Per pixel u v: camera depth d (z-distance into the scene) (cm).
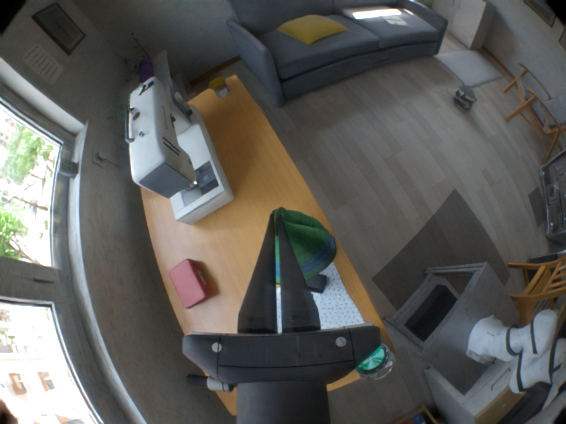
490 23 92.6
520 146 114.8
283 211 21.3
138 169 38.6
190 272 58.0
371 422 93.7
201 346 10.5
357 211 132.3
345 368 9.3
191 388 59.4
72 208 50.8
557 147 96.5
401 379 100.2
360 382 105.4
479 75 139.4
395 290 116.9
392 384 100.4
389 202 129.9
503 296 50.9
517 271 96.0
